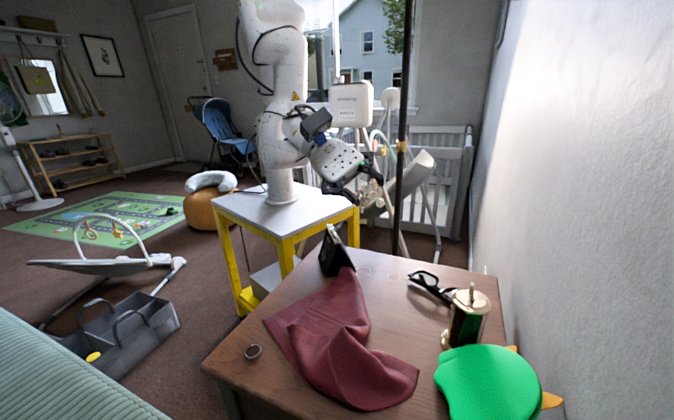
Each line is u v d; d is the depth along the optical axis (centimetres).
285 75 65.1
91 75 355.7
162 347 115.6
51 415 34.6
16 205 294.1
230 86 370.8
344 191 58.5
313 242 193.2
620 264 23.7
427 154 144.1
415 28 269.8
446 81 264.2
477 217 160.8
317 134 58.2
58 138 320.5
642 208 22.0
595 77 33.9
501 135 110.8
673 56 21.1
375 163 110.4
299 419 35.1
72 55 336.3
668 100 20.9
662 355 18.0
